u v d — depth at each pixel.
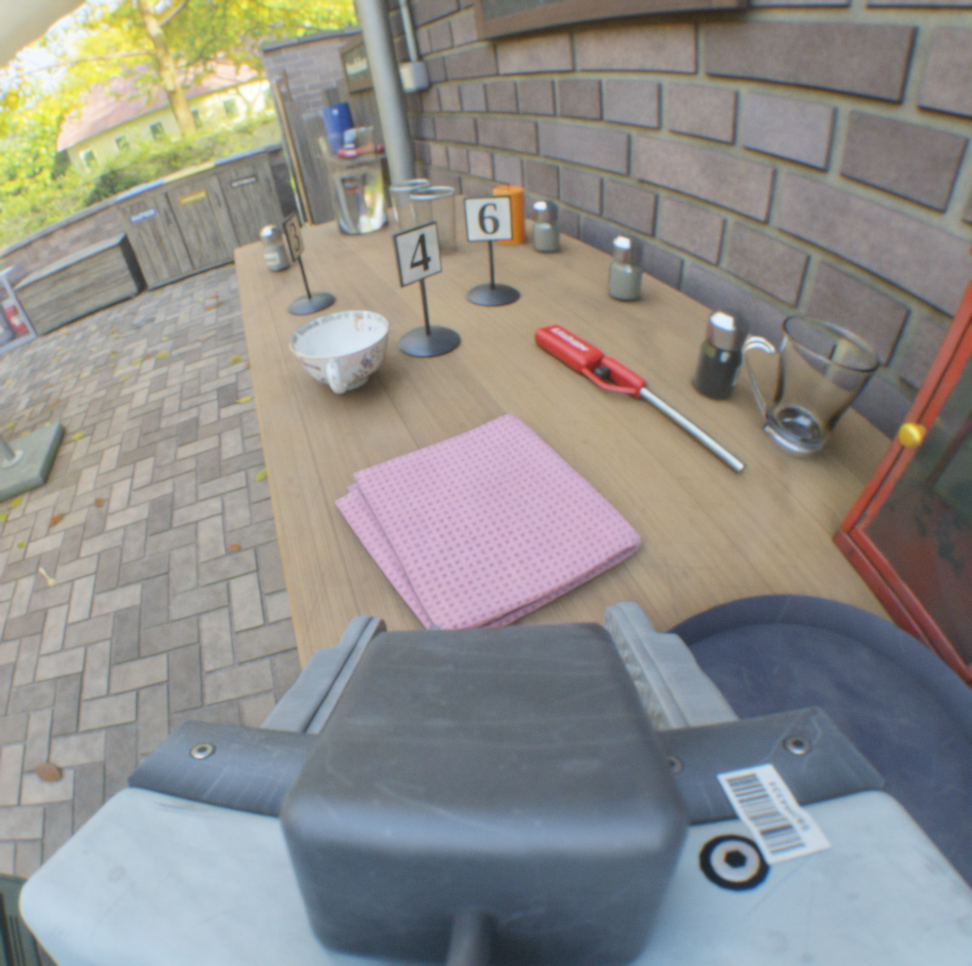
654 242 0.557
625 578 0.271
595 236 0.675
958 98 0.118
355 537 0.343
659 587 0.260
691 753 0.052
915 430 0.150
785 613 0.209
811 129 0.251
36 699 1.336
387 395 0.458
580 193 0.659
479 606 0.265
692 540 0.275
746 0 0.226
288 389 0.503
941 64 0.116
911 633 0.171
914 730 0.139
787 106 0.261
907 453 0.166
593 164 0.595
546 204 0.602
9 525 2.028
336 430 0.435
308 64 3.223
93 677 1.359
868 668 0.173
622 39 0.405
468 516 0.319
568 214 0.720
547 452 0.342
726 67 0.299
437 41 0.823
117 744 1.190
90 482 2.102
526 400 0.411
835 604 0.192
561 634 0.053
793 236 0.337
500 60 0.664
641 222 0.557
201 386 2.486
